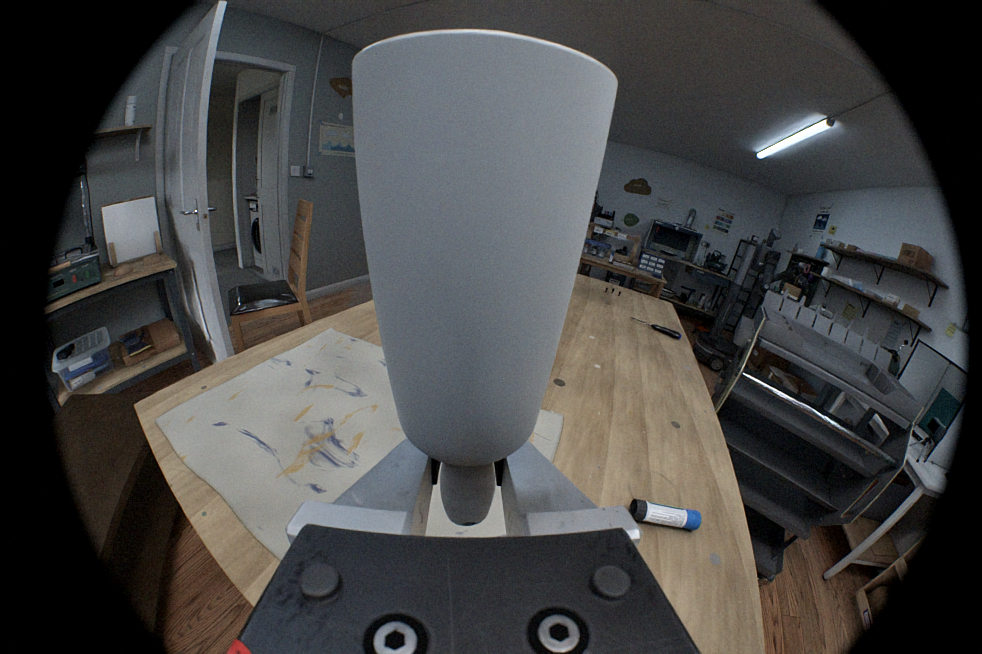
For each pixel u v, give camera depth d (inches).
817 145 60.49
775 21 25.39
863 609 21.82
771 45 32.36
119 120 25.34
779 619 27.96
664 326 40.08
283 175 73.86
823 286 87.02
